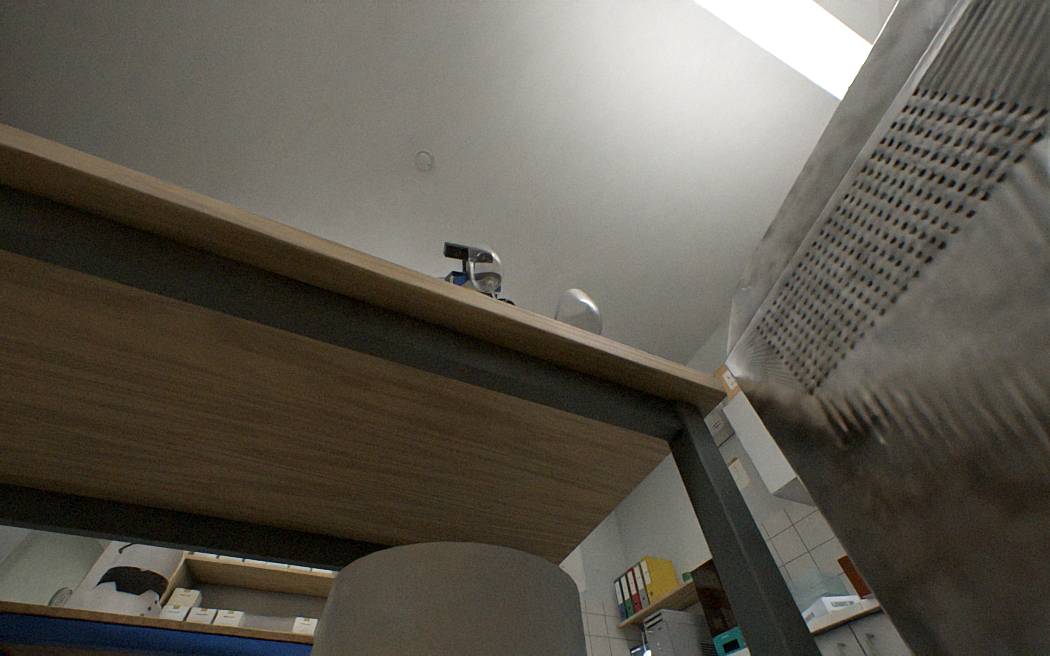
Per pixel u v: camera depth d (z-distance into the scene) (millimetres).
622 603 2842
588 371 517
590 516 762
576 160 2198
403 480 670
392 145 2130
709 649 2074
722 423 2540
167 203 369
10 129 352
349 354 490
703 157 2203
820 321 409
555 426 587
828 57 1640
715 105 2043
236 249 399
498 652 360
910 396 319
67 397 527
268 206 2323
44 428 566
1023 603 245
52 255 342
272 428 576
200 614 1832
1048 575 236
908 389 321
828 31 1557
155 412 549
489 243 2500
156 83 1932
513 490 697
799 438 420
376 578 411
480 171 2224
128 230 375
